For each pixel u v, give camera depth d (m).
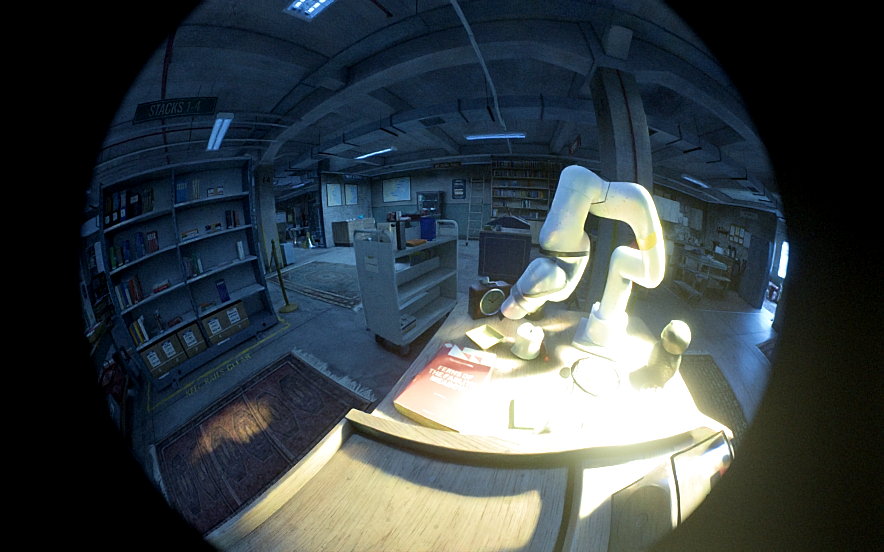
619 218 0.284
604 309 0.432
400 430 0.200
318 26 0.755
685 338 0.192
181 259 0.859
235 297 1.466
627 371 0.322
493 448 0.138
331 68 1.291
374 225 7.948
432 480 0.141
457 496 0.113
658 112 1.189
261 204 3.434
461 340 0.558
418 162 6.832
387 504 0.114
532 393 0.350
